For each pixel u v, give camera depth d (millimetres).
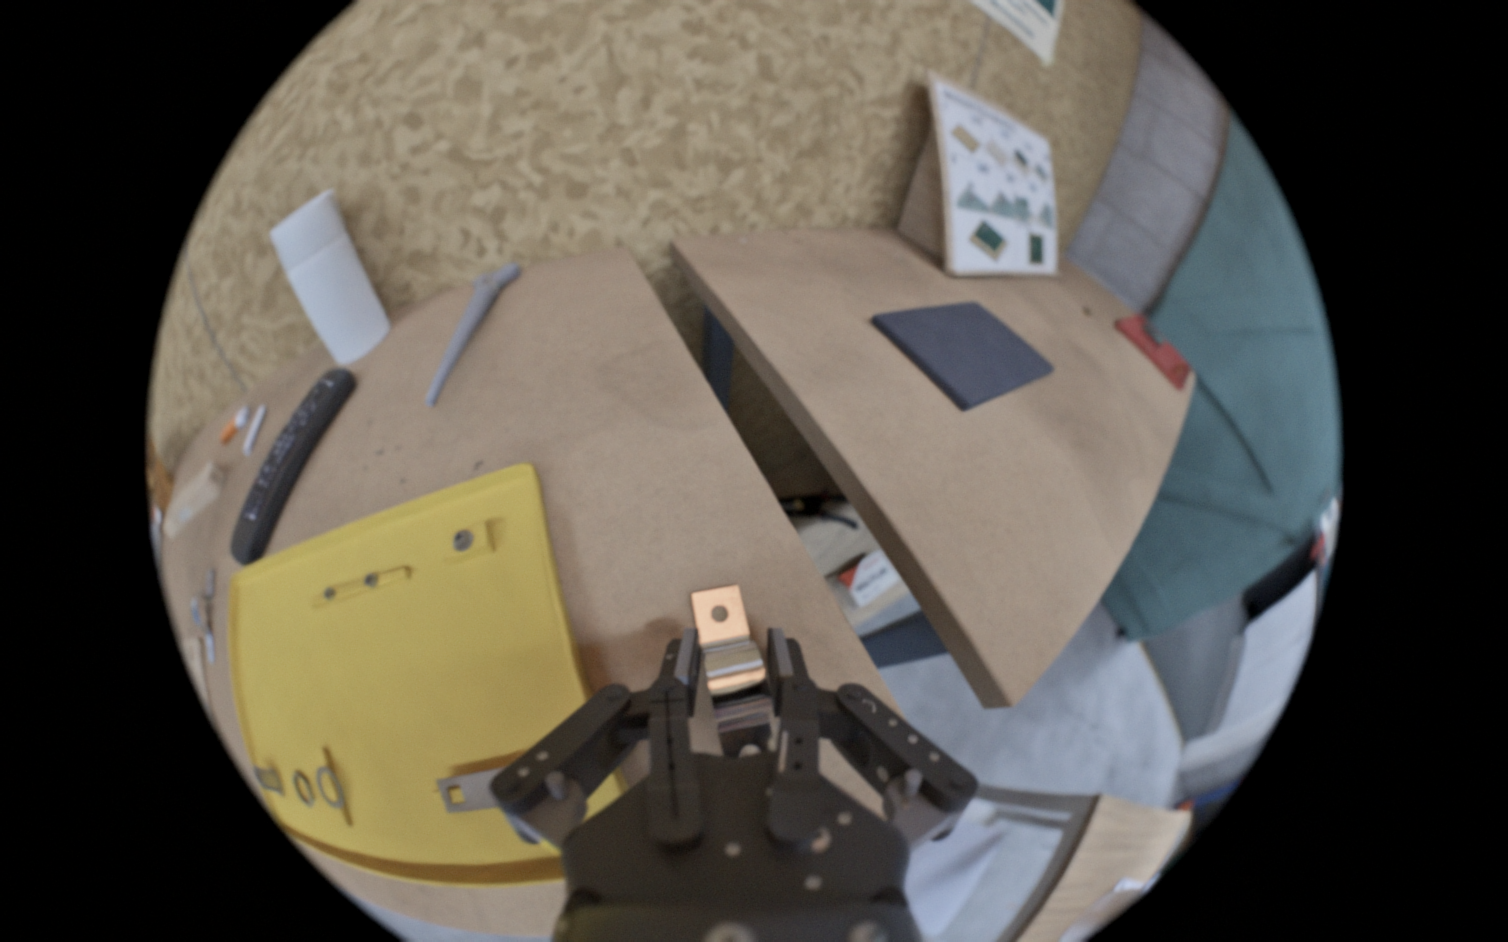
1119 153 568
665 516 209
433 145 228
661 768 75
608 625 169
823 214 523
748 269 408
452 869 71
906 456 254
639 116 314
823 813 65
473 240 333
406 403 241
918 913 351
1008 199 476
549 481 215
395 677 126
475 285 331
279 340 240
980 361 325
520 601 166
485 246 347
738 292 371
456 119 221
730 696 133
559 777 70
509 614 161
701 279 390
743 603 183
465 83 196
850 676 163
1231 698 507
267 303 199
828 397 284
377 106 153
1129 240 691
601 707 101
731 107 343
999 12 249
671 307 547
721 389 637
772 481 956
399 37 103
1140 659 895
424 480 203
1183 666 828
